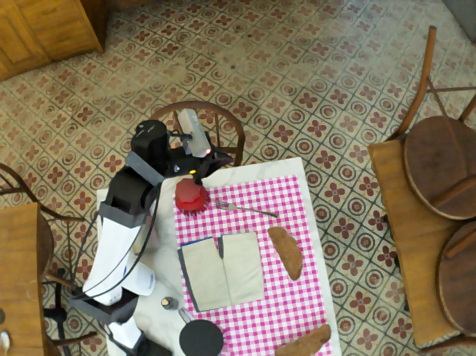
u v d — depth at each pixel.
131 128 2.174
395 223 1.117
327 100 2.188
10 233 1.159
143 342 0.901
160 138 0.632
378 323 1.678
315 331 0.991
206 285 1.067
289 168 1.208
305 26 2.441
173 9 2.575
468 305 0.959
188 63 2.346
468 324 0.935
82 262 1.868
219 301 1.046
